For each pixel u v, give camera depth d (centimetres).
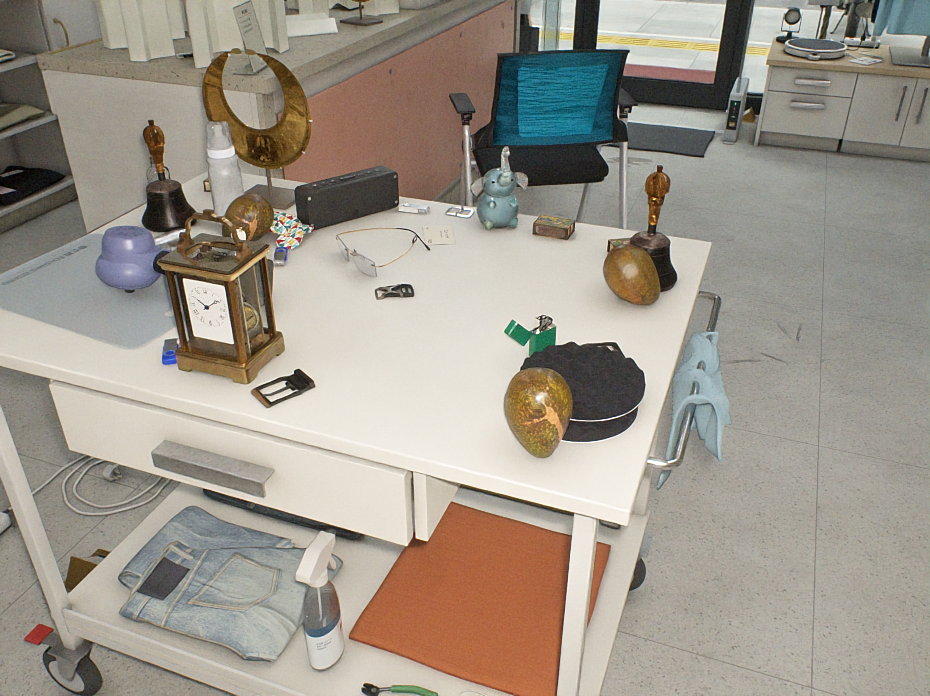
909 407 239.3
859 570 186.0
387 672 135.6
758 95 489.0
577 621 98.4
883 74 402.7
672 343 111.5
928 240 338.7
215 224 145.3
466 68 329.5
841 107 417.7
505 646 138.8
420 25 275.7
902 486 210.2
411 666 136.6
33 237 339.0
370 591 150.2
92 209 242.0
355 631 141.3
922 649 168.0
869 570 186.0
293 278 127.6
